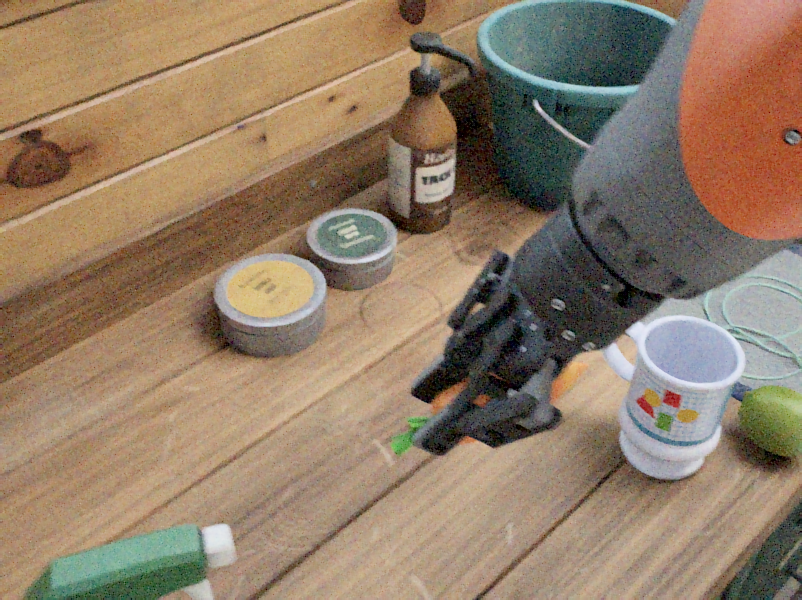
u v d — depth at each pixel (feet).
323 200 3.602
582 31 3.804
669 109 1.366
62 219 2.882
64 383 2.940
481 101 4.033
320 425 2.816
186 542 1.578
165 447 2.748
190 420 2.827
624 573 2.443
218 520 2.556
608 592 2.401
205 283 3.313
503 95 3.426
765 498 2.630
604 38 3.796
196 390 2.921
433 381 1.914
